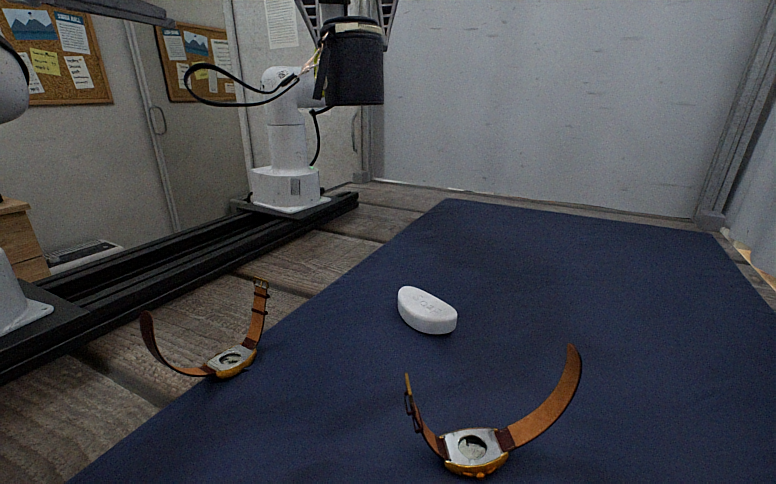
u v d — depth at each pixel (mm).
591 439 326
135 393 374
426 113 1106
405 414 350
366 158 1205
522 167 1039
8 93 363
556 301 539
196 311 512
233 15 1490
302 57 1409
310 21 373
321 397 369
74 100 1644
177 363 415
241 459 307
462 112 1070
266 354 419
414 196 1070
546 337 460
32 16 1476
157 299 515
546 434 331
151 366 410
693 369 409
